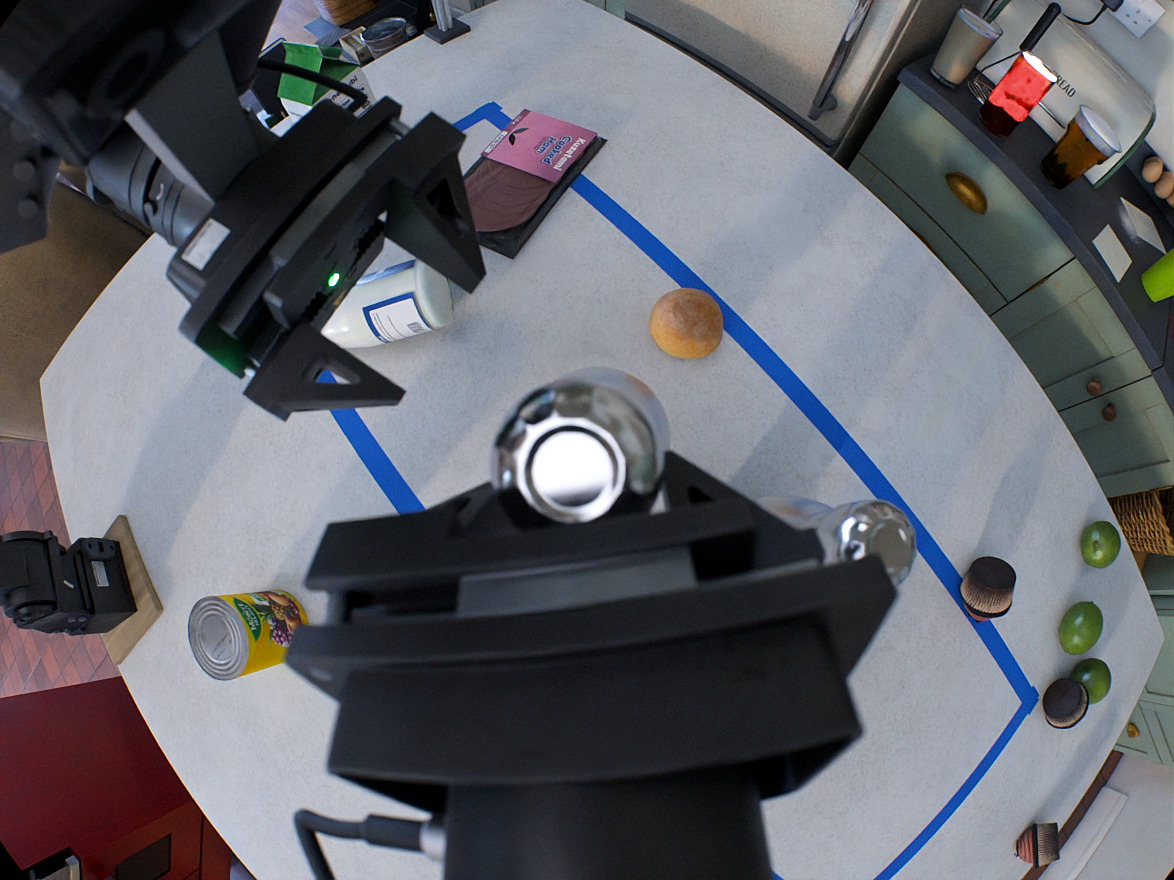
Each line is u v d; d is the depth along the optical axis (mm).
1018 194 552
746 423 454
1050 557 419
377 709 63
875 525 172
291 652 68
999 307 739
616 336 473
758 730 53
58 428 445
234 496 431
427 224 151
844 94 648
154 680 376
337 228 123
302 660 68
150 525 420
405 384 460
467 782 54
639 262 493
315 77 142
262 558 417
